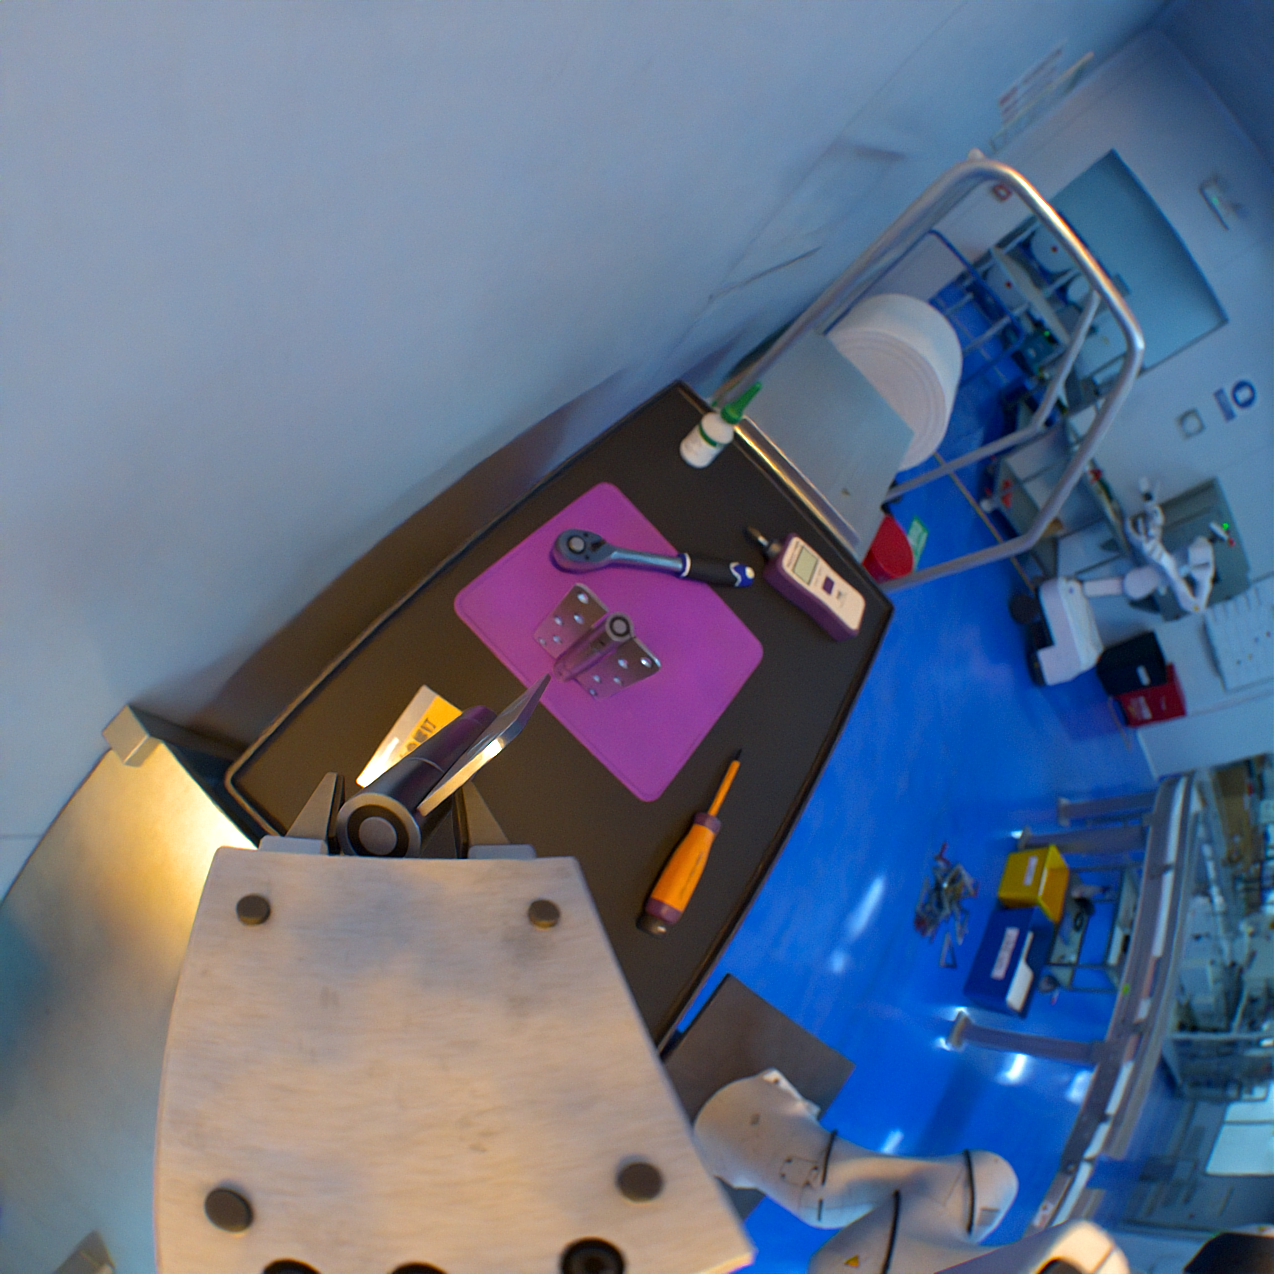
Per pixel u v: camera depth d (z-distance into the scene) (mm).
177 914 287
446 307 319
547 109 207
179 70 58
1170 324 4003
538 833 454
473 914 86
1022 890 1963
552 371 583
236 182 119
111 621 232
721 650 595
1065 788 2647
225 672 431
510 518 533
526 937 85
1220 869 1851
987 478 3223
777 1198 376
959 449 3132
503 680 481
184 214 111
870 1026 1579
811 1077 609
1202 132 840
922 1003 1712
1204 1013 2565
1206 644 2773
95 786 280
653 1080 64
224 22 53
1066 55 632
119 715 287
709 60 238
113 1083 195
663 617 574
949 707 2239
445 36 122
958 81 521
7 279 60
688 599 595
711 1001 591
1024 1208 1644
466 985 72
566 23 150
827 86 358
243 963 59
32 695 184
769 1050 598
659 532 607
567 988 77
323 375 271
